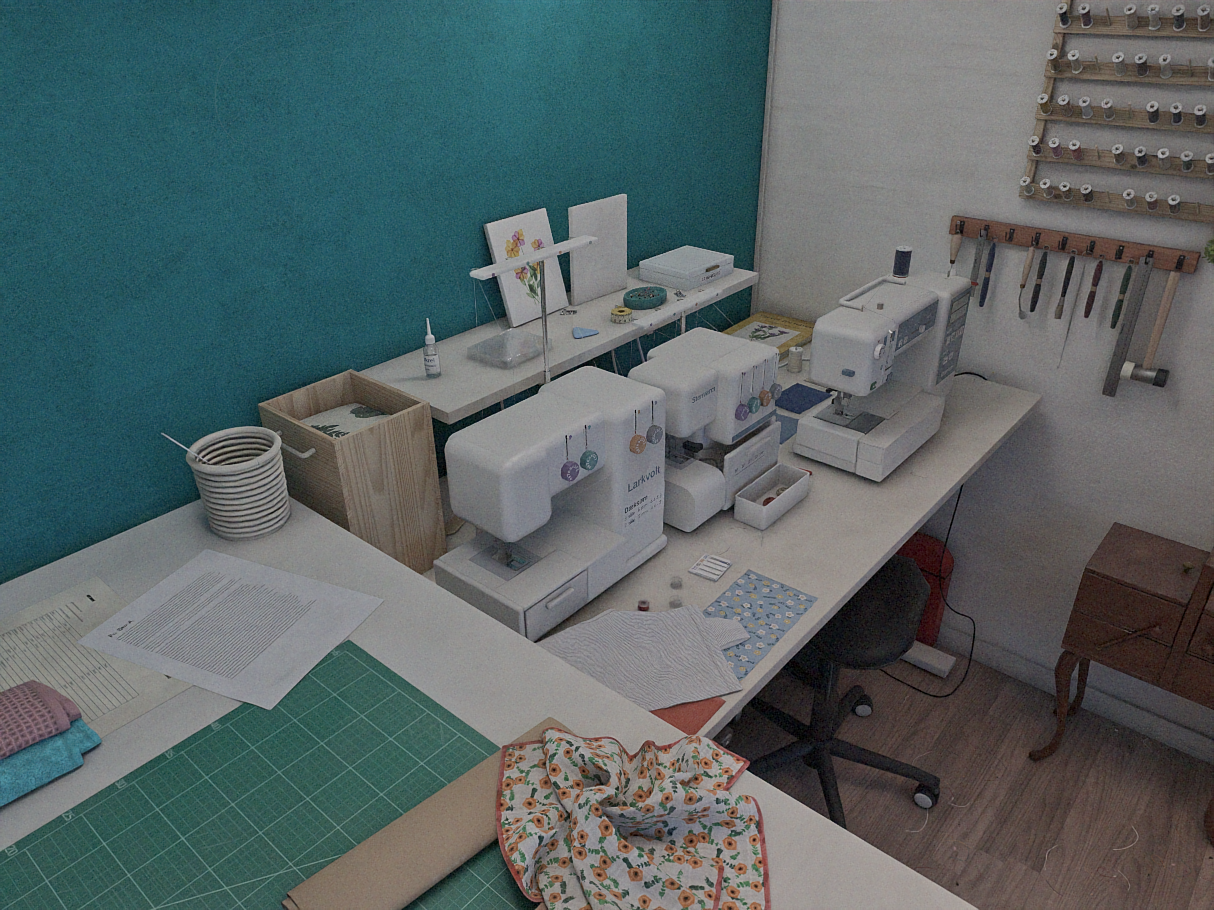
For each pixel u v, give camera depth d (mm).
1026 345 2082
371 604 1125
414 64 1465
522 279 1746
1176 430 1940
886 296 1779
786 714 2154
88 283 1192
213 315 1338
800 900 762
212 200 1284
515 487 1225
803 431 1777
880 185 2167
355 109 1410
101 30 1113
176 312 1294
